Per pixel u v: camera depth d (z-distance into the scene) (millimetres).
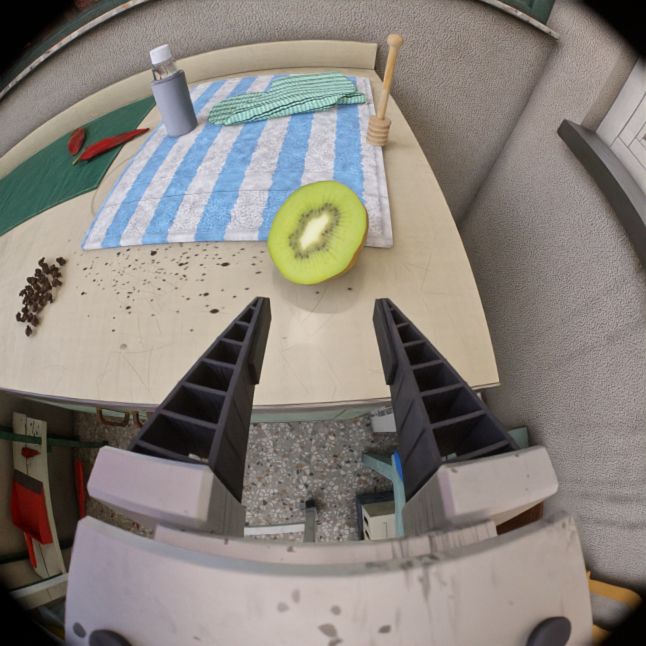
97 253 177
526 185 440
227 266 174
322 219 142
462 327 167
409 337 89
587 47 128
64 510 601
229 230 179
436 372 75
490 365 159
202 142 220
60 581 148
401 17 233
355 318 166
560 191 351
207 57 264
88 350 149
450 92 368
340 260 142
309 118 237
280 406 146
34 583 190
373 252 182
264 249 180
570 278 370
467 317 169
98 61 197
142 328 157
